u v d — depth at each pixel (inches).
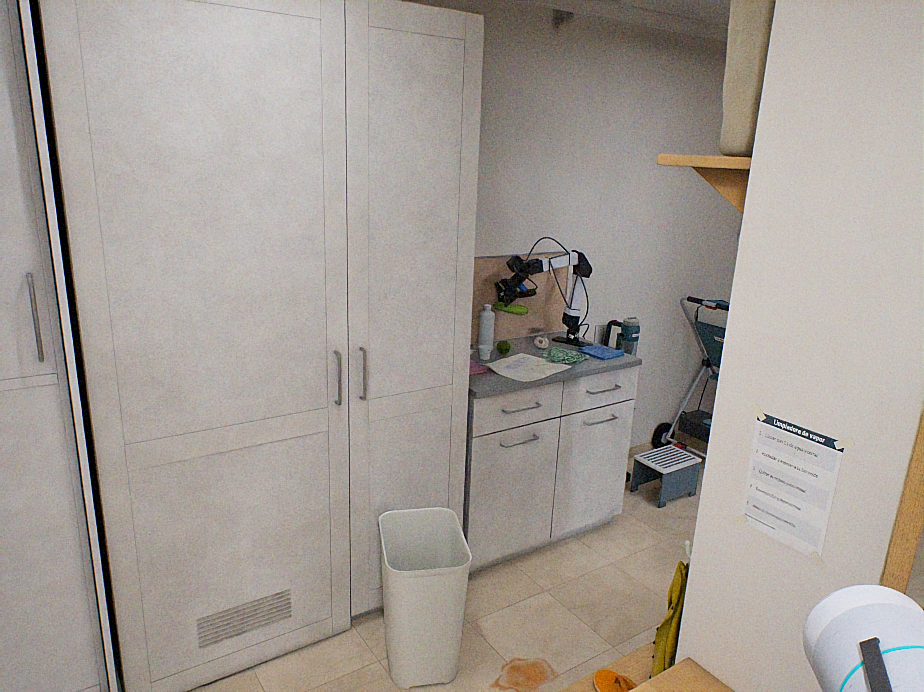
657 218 149.93
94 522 76.28
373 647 100.12
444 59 87.78
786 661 46.05
